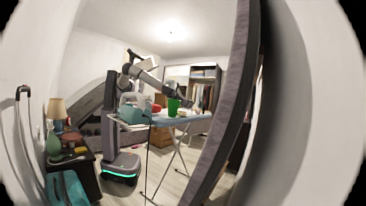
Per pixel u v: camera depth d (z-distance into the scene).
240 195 0.403
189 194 0.299
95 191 0.589
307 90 0.086
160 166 1.492
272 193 0.113
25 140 0.165
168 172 1.373
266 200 0.121
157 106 0.707
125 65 0.632
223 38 2.245
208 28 1.975
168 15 1.694
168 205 0.811
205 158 0.278
